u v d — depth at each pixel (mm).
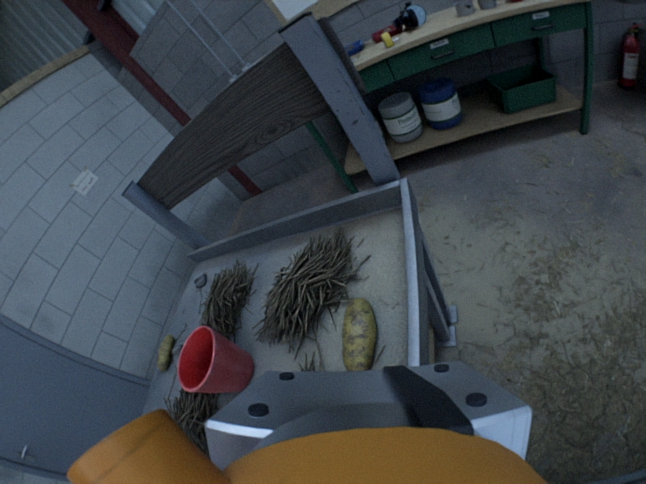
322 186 2125
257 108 360
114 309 1477
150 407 456
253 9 1215
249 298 484
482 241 1052
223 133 407
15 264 877
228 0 1152
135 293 1661
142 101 1850
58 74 1112
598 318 564
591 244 703
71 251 1260
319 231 484
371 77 1068
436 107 1275
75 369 1089
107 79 1541
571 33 830
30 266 973
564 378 548
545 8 540
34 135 1010
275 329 376
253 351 394
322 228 485
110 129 1603
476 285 960
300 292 355
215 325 434
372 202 413
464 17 758
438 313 648
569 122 1034
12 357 727
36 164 1043
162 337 1772
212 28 1323
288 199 2327
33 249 1006
